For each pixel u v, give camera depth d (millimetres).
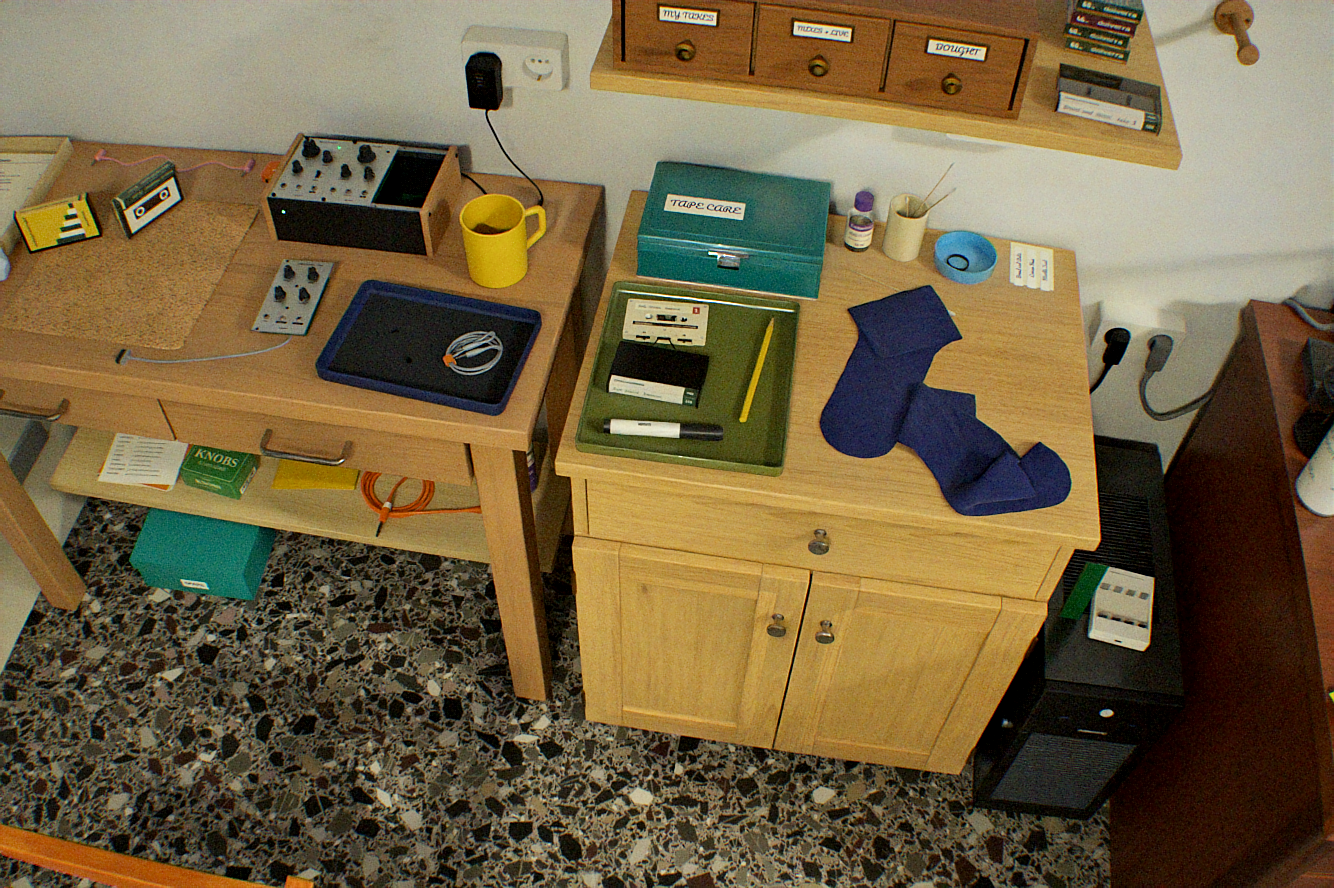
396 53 1533
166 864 1155
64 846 1161
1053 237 1588
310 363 1430
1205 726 1514
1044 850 1817
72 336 1454
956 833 1838
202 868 1778
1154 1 1283
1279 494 1361
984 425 1378
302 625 2058
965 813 1859
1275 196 1456
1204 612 1590
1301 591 1260
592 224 1602
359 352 1435
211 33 1545
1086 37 1192
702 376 1395
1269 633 1358
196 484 1981
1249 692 1389
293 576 2120
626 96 1533
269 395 1398
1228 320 1639
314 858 1798
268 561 2139
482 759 1912
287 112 1639
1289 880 1217
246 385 1407
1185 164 1450
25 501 1858
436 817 1848
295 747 1915
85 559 2131
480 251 1457
